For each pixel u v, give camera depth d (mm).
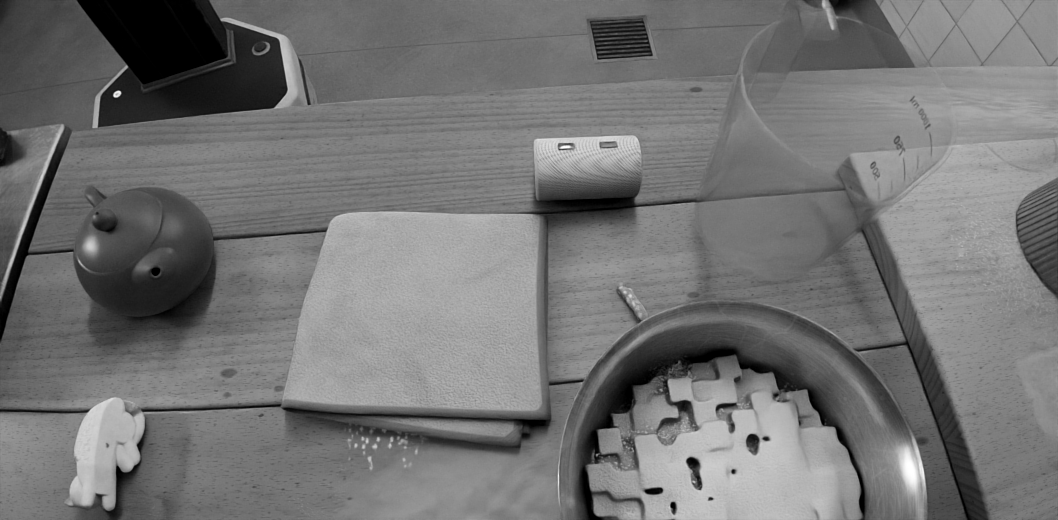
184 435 334
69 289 383
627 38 1771
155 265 327
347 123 459
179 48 1278
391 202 421
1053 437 306
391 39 1774
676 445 291
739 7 1853
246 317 375
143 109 1300
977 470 300
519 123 459
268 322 373
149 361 358
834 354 288
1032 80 490
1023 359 332
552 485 323
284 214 415
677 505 275
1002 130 458
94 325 370
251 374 355
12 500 306
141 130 458
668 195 424
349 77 1693
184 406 344
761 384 315
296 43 1771
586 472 287
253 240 404
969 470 305
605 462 295
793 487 279
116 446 313
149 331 368
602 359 283
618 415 309
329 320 359
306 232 411
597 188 393
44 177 438
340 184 429
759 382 316
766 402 307
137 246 330
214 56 1338
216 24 1328
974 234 379
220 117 464
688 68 1709
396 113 464
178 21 1220
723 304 298
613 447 295
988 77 490
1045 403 317
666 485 279
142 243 332
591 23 1804
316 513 314
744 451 290
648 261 396
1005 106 472
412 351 351
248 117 463
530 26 1802
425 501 318
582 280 389
